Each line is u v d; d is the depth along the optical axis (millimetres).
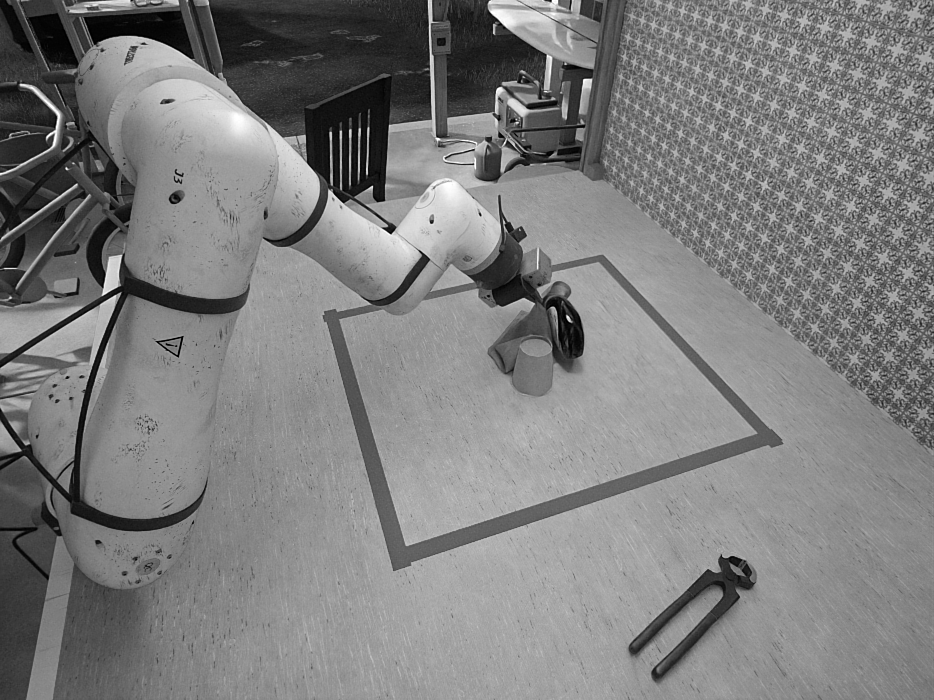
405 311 928
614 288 1280
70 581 780
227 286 493
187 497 586
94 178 3586
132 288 469
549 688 681
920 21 815
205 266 470
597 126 1618
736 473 910
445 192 874
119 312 477
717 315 1209
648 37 1363
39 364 2332
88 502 551
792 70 1023
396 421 990
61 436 645
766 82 1080
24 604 1607
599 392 1042
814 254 1065
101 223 2107
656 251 1393
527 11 3351
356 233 788
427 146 3960
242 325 1182
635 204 1561
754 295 1227
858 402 1024
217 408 1011
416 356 1113
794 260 1110
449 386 1052
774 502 871
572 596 763
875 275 962
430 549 812
